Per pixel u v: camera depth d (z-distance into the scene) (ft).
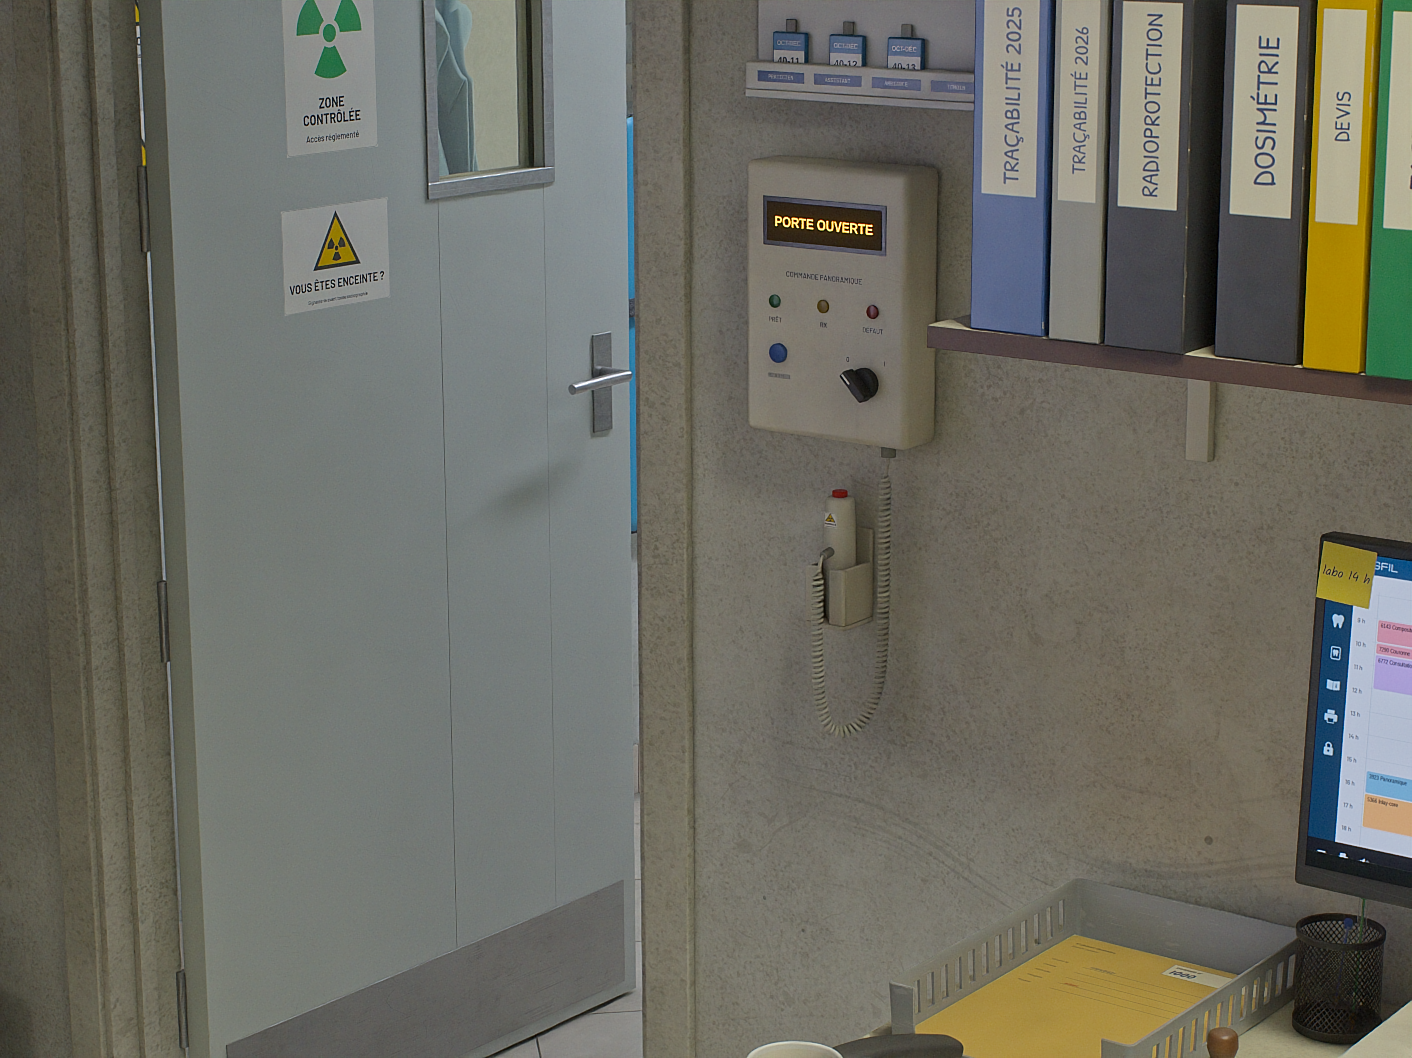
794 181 10.010
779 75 10.085
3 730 13.399
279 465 13.397
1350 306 8.013
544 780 15.120
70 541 12.811
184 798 13.361
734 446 10.622
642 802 11.175
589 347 14.915
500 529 14.596
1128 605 9.771
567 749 15.225
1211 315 8.441
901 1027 9.088
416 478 14.091
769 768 10.801
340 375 13.611
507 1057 15.131
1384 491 9.150
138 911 13.285
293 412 13.418
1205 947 9.693
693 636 10.898
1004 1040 9.101
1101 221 8.422
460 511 14.357
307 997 14.019
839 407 10.073
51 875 13.388
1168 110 8.215
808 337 10.096
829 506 10.239
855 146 10.075
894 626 10.350
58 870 13.351
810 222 9.998
